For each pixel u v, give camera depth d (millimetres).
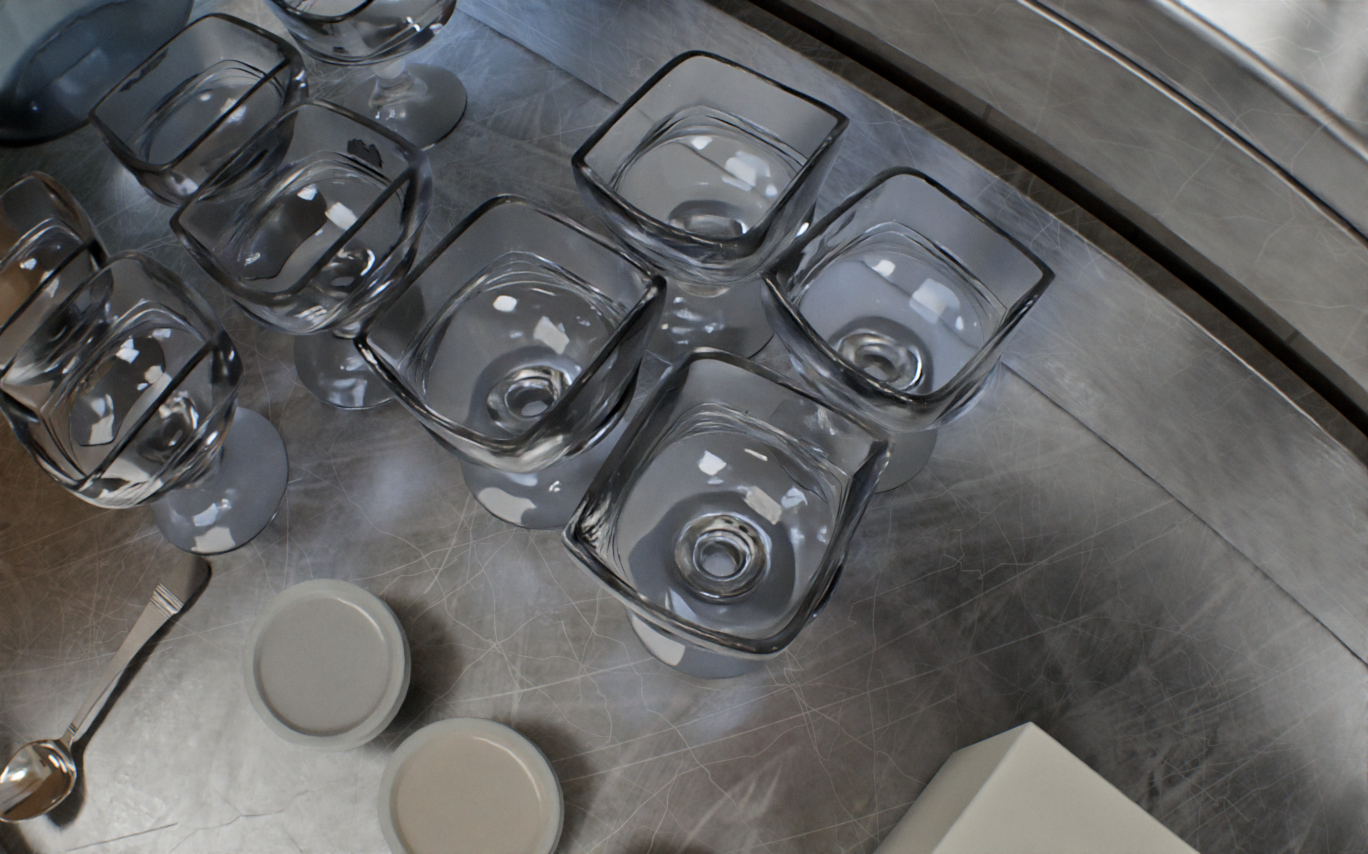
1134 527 388
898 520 389
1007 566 381
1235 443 341
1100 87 169
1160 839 256
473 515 387
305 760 343
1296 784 339
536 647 365
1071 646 367
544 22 464
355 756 345
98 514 382
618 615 371
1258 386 311
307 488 390
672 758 349
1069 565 381
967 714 356
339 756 344
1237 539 379
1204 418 345
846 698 359
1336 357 169
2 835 318
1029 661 365
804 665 364
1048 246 345
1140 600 375
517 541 383
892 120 355
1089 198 354
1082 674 362
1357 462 295
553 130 471
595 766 347
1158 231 339
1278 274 167
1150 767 345
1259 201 159
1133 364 356
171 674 354
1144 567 381
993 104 193
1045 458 401
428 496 390
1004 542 385
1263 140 149
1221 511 375
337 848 329
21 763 324
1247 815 335
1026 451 402
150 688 351
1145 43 153
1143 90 162
